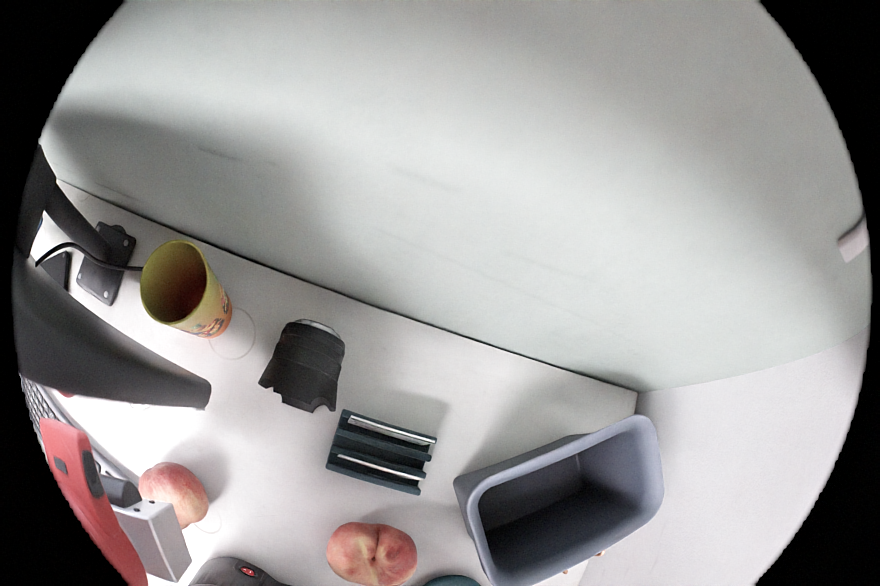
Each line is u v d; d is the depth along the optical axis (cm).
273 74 16.3
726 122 11.3
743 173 13.2
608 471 42.5
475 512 31.6
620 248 22.6
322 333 39.6
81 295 38.0
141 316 40.5
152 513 17.7
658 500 35.3
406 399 46.2
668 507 38.3
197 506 31.5
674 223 18.6
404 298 43.4
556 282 29.5
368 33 13.3
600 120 14.4
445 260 31.6
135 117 21.1
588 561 46.8
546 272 28.5
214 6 11.7
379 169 22.5
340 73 15.7
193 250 34.0
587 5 9.6
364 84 16.2
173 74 16.5
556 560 32.2
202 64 15.7
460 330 48.9
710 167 14.0
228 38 13.9
